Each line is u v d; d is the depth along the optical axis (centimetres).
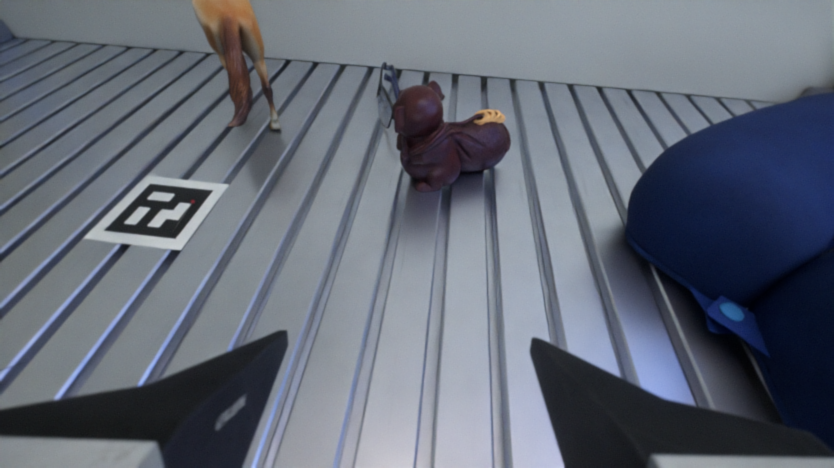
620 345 24.6
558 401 10.0
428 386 22.7
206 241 28.6
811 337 19.5
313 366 22.1
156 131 39.0
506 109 45.6
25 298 24.5
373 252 28.5
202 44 53.0
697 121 45.5
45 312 23.8
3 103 41.8
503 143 33.8
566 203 33.6
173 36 52.6
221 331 23.4
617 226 31.7
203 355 22.3
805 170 23.1
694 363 23.3
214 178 34.0
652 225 26.6
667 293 27.0
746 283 23.0
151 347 22.5
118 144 37.1
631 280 27.7
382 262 28.3
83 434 6.4
